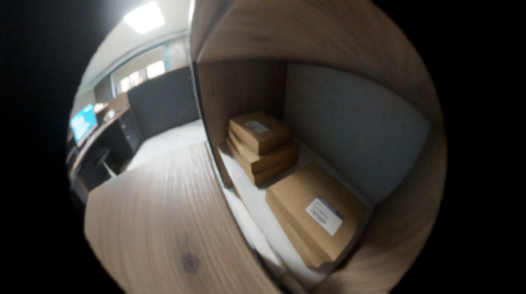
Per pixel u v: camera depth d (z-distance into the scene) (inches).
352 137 13.18
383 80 4.41
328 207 8.40
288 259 8.20
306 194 9.64
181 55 102.15
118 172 33.75
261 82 18.78
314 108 17.74
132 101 41.62
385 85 5.55
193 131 65.01
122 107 36.62
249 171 14.75
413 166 4.62
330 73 12.30
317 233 6.85
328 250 5.62
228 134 22.04
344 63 6.04
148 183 2.74
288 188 10.23
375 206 10.71
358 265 3.87
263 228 10.98
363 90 9.18
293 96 20.93
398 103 5.31
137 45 41.78
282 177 16.36
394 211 4.90
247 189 14.87
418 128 3.34
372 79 6.78
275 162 14.87
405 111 4.69
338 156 16.38
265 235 10.37
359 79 8.95
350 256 6.29
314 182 10.60
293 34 3.11
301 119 21.42
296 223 8.11
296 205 8.89
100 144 24.42
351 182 14.84
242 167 17.18
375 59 2.06
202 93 15.26
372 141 10.38
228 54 8.90
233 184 29.49
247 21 2.12
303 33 2.76
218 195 2.70
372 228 7.10
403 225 2.30
